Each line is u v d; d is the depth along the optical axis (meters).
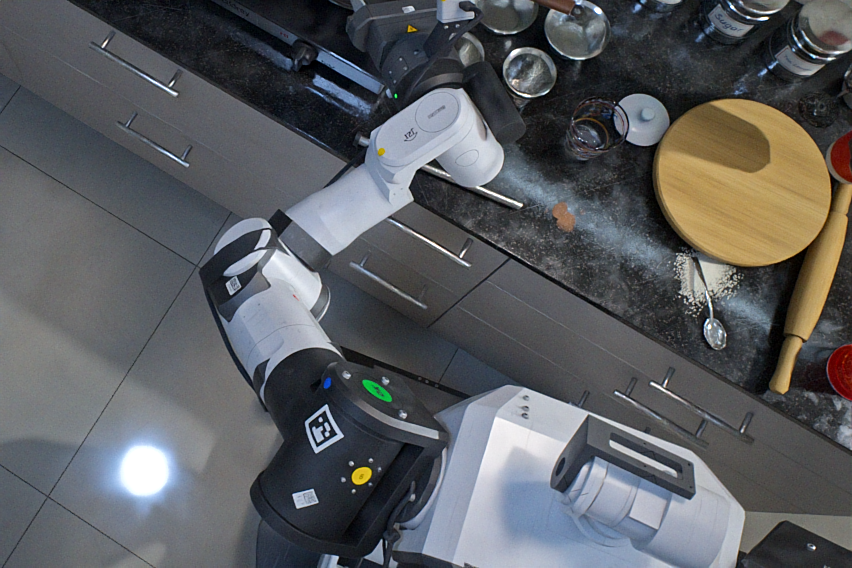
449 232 1.575
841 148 1.334
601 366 1.739
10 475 2.209
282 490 0.898
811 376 1.426
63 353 2.281
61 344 2.286
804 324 1.407
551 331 1.724
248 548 2.173
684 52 1.557
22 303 2.310
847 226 1.485
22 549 2.168
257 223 1.126
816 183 1.463
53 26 1.796
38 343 2.286
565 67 1.548
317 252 1.134
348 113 1.525
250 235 1.106
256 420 2.245
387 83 1.174
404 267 1.884
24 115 2.433
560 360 1.845
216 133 1.809
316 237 1.130
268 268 1.105
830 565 0.872
